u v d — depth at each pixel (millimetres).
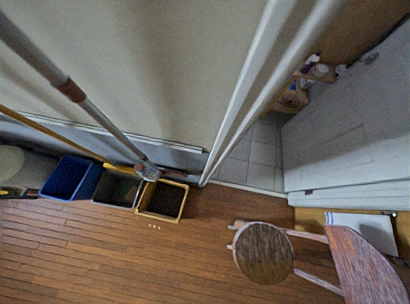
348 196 896
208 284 1188
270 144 1681
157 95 271
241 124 293
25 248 1207
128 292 1142
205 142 431
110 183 1323
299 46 144
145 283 1168
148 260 1223
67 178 1169
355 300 620
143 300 1130
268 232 948
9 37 145
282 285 1212
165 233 1301
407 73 698
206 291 1171
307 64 1101
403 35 737
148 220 1330
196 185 1467
